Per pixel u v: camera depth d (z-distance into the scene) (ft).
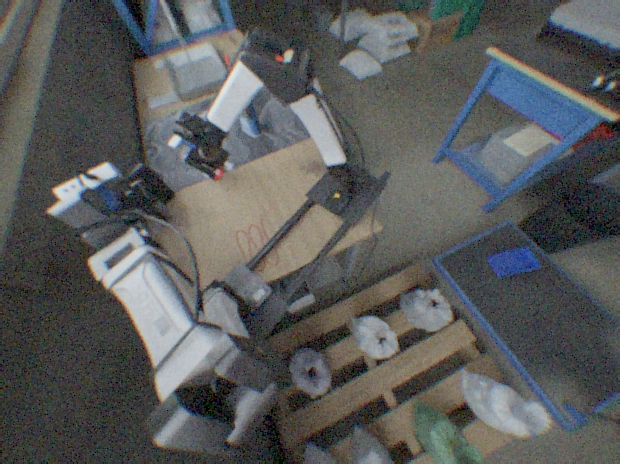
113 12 4.839
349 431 3.388
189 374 0.656
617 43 2.978
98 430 1.175
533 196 4.921
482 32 8.143
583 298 3.440
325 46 8.690
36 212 1.339
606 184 4.342
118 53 4.009
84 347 1.288
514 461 3.087
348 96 7.129
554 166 4.618
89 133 2.196
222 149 2.426
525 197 4.927
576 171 5.111
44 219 1.368
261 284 1.944
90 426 1.149
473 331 3.843
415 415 2.949
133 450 1.301
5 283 1.055
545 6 8.584
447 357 3.706
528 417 2.427
